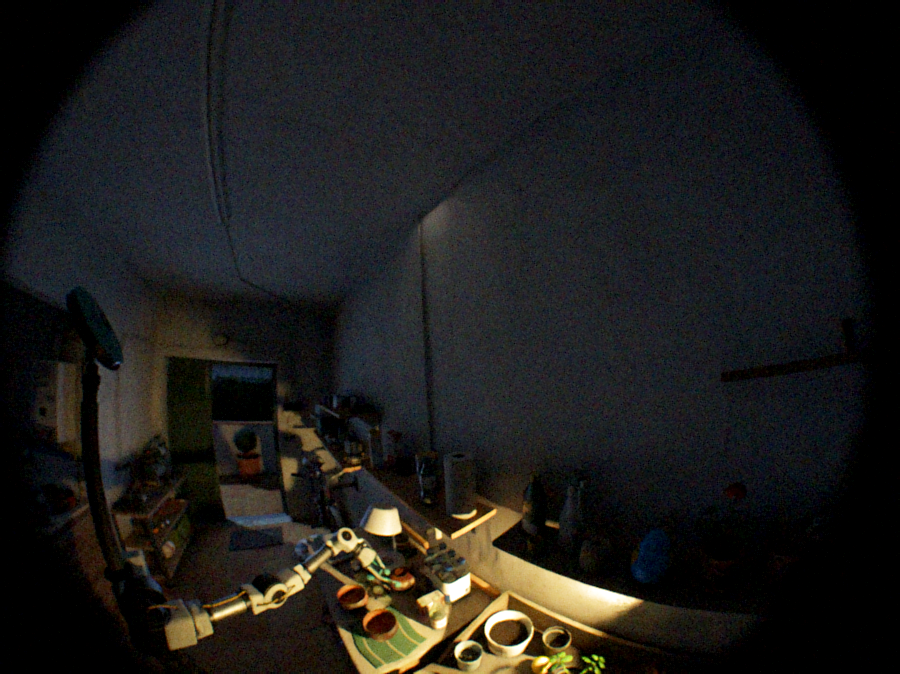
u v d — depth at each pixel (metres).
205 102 0.324
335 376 2.684
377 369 1.600
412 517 1.126
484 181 0.880
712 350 0.280
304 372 2.660
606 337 0.493
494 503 0.705
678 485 0.285
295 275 1.866
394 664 0.270
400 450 1.155
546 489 0.562
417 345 1.204
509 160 0.763
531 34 0.320
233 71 0.301
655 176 0.357
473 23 0.311
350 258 1.718
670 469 0.312
